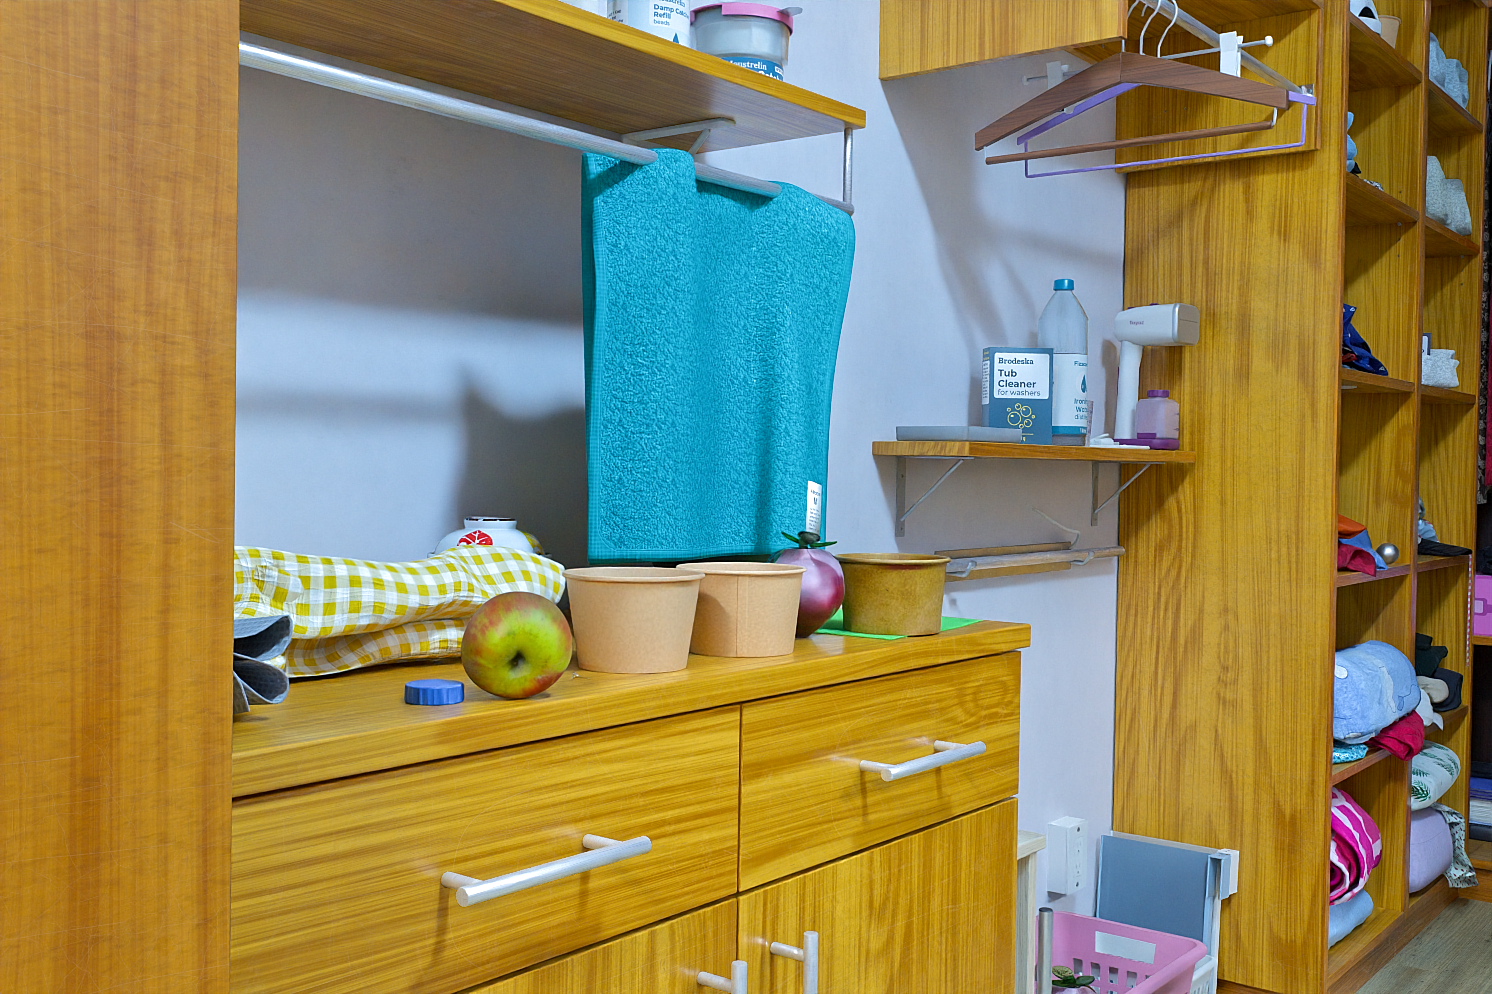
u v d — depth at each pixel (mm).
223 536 725
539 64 1400
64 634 663
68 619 665
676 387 1393
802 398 1530
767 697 1219
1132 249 2779
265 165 1331
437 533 1497
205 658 719
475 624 1000
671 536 1386
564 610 1623
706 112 1581
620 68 1410
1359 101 3032
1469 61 3404
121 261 680
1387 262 3000
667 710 1101
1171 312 2569
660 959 1111
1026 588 2515
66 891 667
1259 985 2638
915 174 2202
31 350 649
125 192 681
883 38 2111
